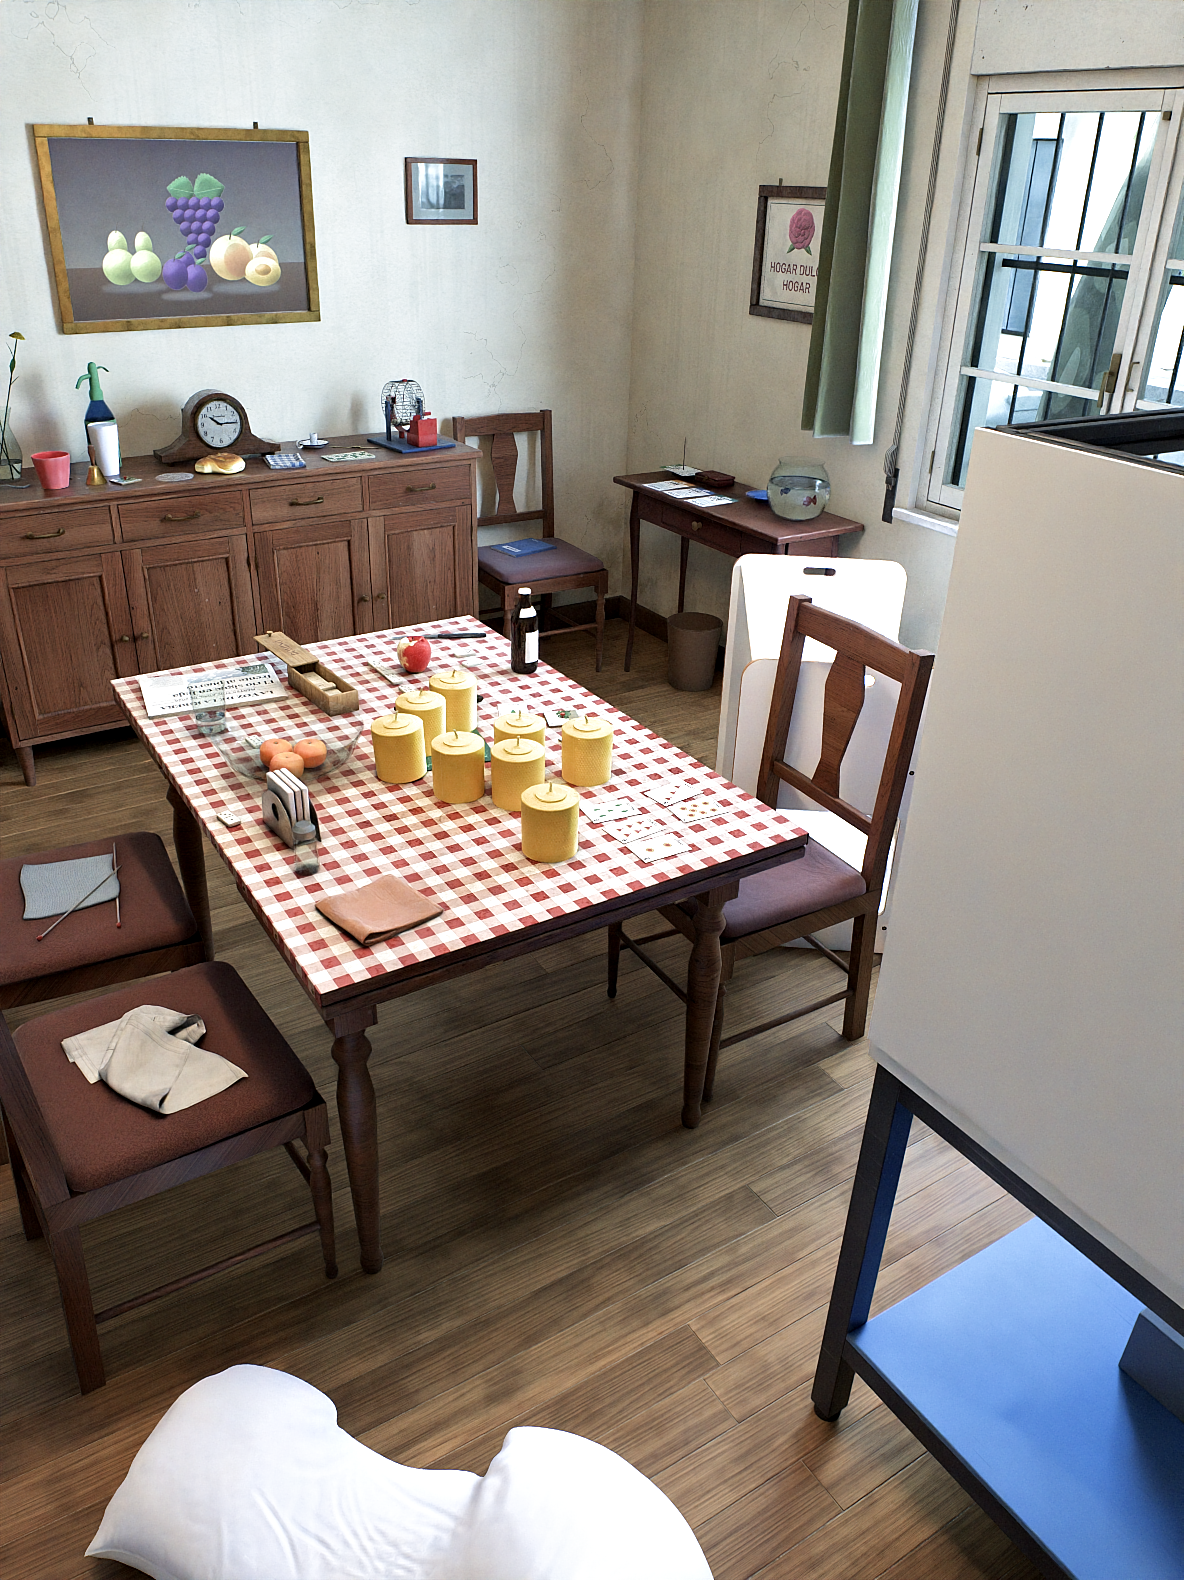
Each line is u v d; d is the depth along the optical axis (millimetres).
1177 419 1259
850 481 3890
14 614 3454
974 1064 1357
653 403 4712
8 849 3369
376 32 3739
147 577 3629
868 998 2852
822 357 3630
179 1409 1706
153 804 3631
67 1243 1721
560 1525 1552
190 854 2656
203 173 3638
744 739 2769
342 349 4123
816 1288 2091
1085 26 2823
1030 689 1166
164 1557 1549
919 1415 1630
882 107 3220
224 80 3564
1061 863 1183
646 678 4646
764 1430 1843
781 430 4115
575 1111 2482
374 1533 1615
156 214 3616
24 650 3515
